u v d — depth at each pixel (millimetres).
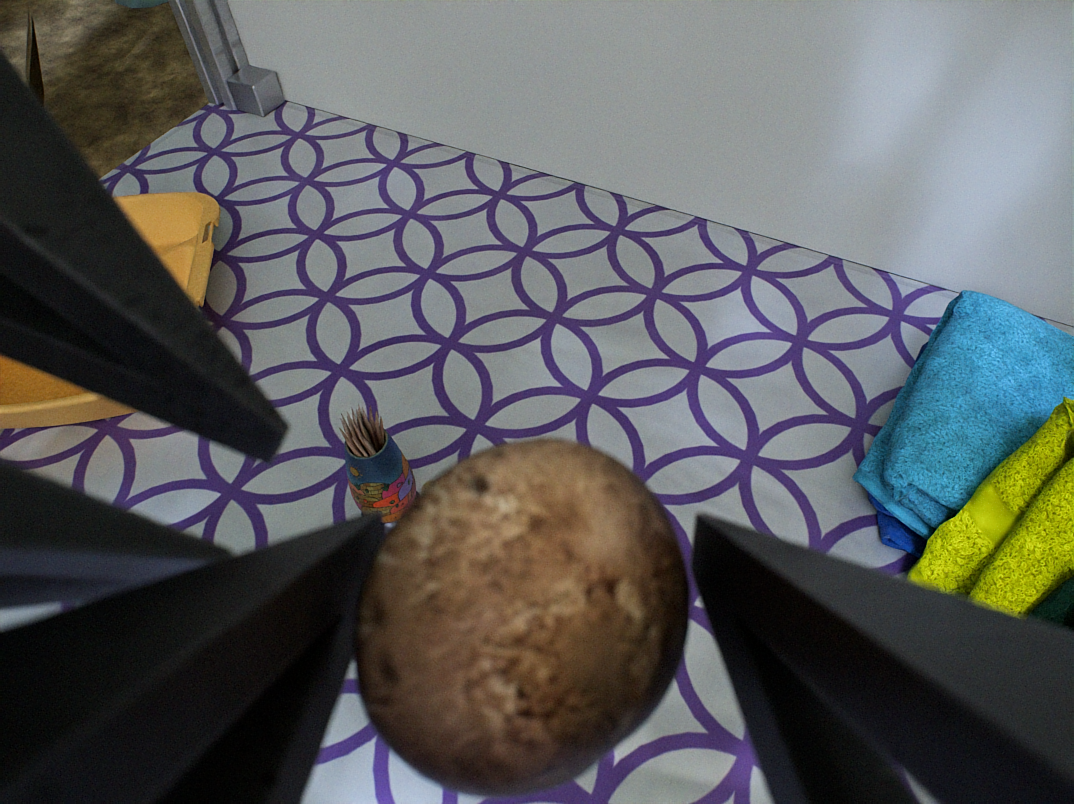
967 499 437
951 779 55
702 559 111
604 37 607
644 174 684
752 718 94
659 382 569
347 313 625
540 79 664
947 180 558
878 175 581
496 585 91
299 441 545
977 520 423
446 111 741
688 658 439
